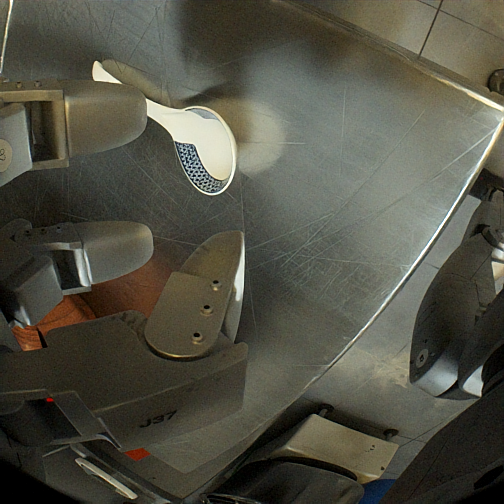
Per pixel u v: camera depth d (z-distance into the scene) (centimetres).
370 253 22.4
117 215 32.1
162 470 58.8
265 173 25.5
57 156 12.4
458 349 31.7
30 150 11.2
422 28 99.7
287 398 25.0
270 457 86.2
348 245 23.0
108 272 13.8
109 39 31.5
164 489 49.9
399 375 99.0
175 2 28.3
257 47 25.5
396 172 21.8
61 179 35.7
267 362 25.8
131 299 32.3
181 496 48.4
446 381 29.4
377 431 100.0
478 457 8.7
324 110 23.7
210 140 27.0
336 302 23.3
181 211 28.7
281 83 24.8
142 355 6.0
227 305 8.2
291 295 24.8
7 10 39.7
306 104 24.2
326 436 90.2
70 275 13.8
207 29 27.2
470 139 19.9
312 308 24.1
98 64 30.6
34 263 11.4
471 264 49.5
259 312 26.0
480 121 19.7
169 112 27.5
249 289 26.3
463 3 94.8
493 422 11.5
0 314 7.8
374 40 22.8
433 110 20.9
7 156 10.1
